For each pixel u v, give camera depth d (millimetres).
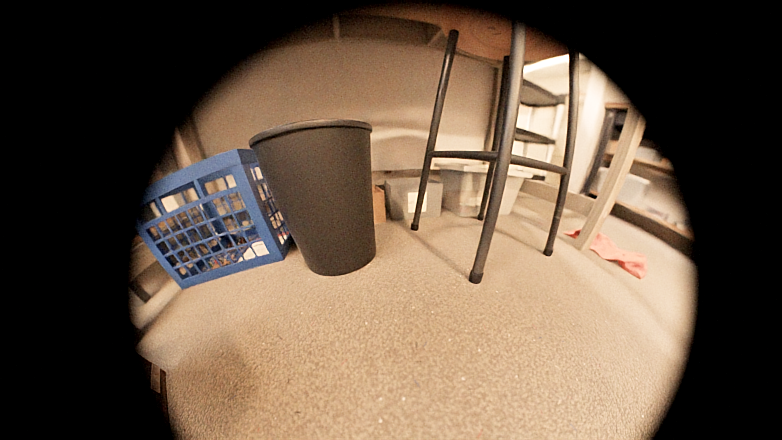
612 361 179
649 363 161
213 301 279
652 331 205
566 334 226
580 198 428
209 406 134
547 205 959
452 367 199
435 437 141
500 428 143
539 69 1057
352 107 509
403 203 568
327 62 372
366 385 182
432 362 205
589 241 437
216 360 183
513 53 126
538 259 401
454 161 770
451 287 316
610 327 226
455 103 586
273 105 407
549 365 191
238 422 130
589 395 152
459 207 716
